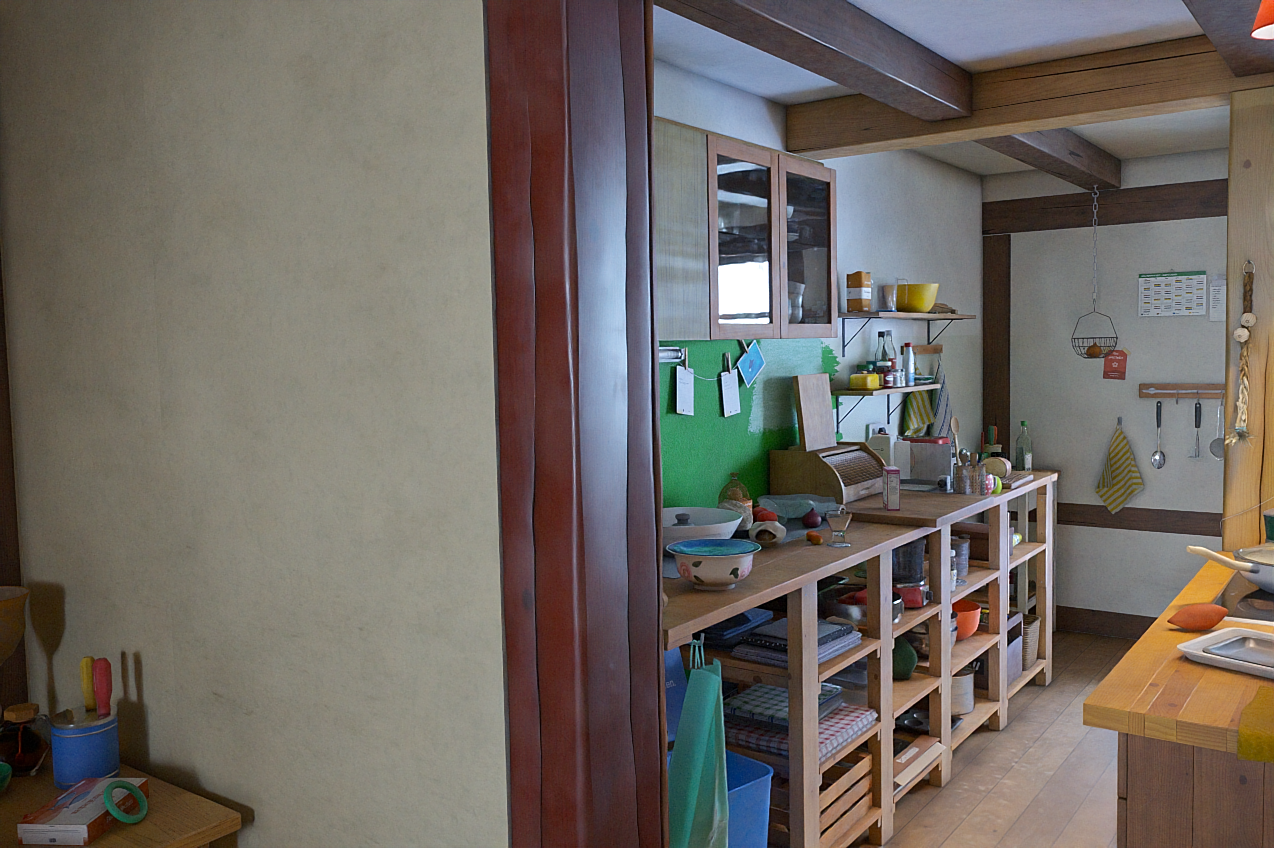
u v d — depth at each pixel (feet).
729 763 9.424
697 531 9.403
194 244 6.157
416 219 5.040
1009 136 12.669
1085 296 17.773
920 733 12.602
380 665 5.420
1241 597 8.415
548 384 4.625
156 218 6.377
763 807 8.902
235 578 6.139
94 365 6.934
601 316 4.671
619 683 4.846
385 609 5.367
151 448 6.587
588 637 4.650
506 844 4.965
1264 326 9.994
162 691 6.704
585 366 4.588
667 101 10.800
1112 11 9.377
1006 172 18.354
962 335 18.041
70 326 7.088
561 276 4.538
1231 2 7.724
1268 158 9.886
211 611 6.311
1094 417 17.818
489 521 4.888
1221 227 16.523
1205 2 7.711
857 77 9.678
